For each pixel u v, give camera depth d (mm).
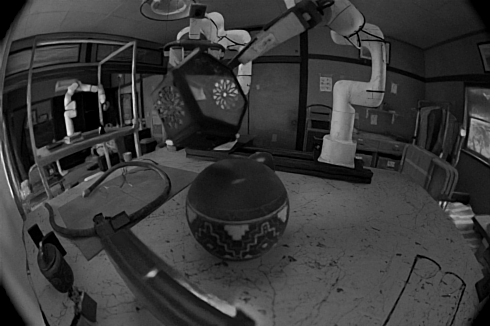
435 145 1184
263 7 1584
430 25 665
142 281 88
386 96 1899
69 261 155
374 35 299
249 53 186
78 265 158
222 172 226
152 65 2585
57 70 942
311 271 216
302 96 2363
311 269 220
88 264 171
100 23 1107
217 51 292
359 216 332
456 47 528
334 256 238
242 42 522
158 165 606
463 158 830
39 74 682
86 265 167
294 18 165
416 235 233
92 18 903
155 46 2491
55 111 1981
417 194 386
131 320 116
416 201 351
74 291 84
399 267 179
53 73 899
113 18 1149
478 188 528
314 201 403
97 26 1136
